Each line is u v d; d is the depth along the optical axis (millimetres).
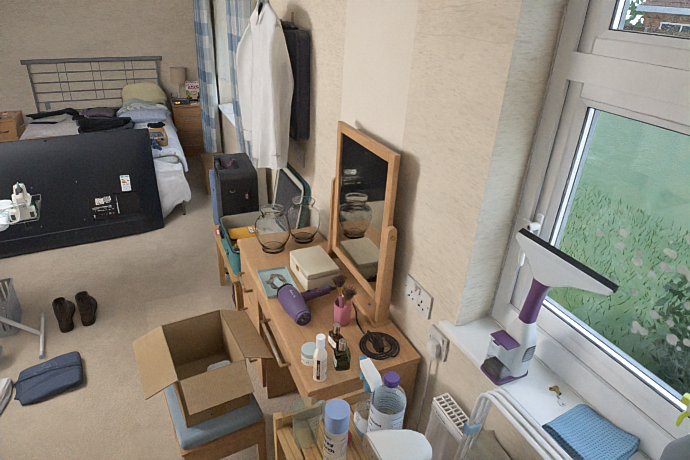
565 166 1017
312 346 1389
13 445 1816
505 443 1128
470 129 1079
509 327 1071
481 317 1302
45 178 3095
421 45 1207
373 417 992
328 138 1929
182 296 2847
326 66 1830
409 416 1615
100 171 3263
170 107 5308
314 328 1539
